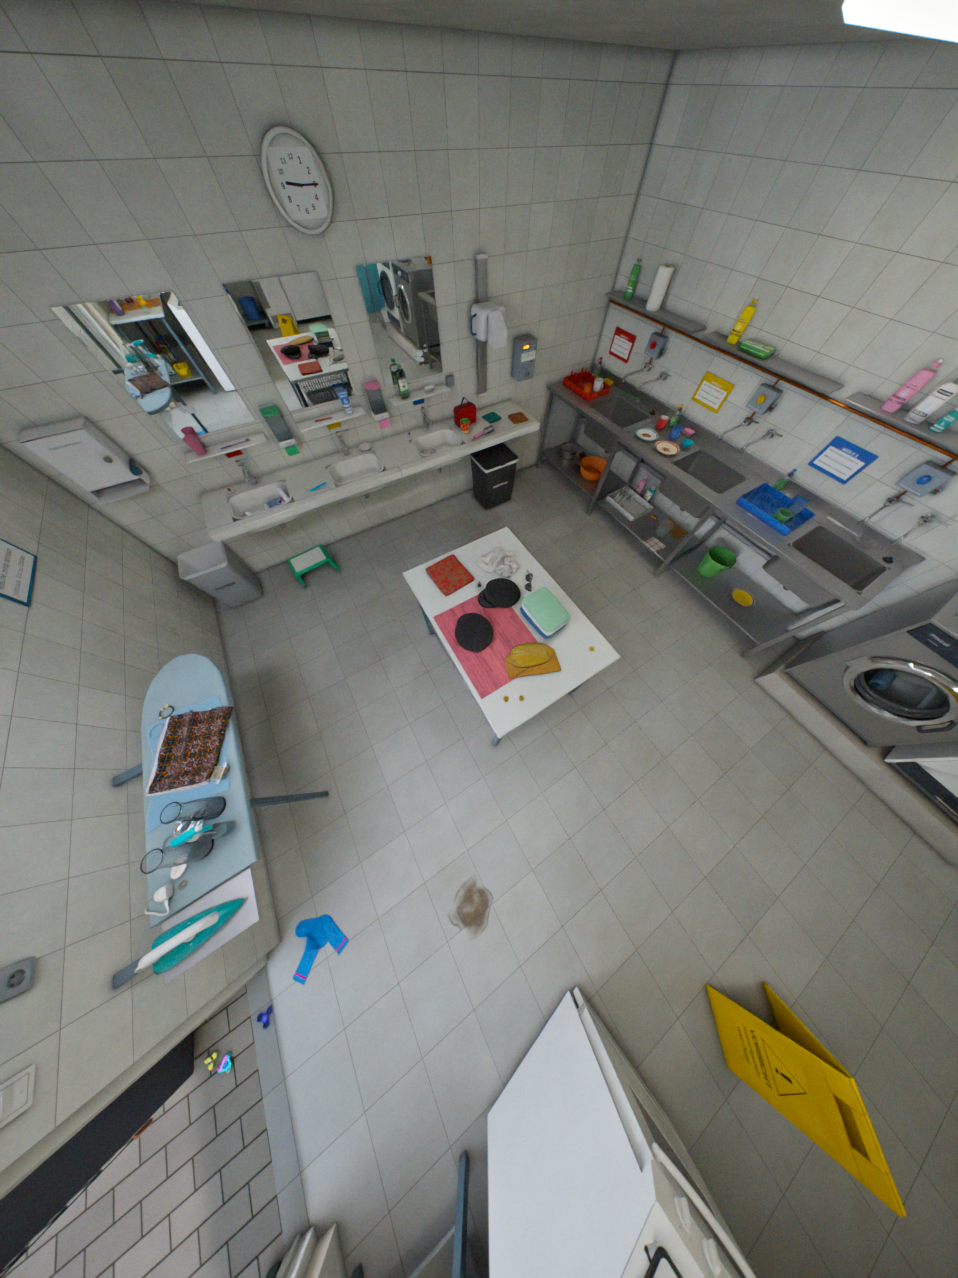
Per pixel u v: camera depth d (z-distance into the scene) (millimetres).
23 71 1018
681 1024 1531
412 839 1888
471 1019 1528
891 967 1645
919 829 1924
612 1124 986
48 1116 779
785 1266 1219
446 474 3199
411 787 2028
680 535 2967
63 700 1262
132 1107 1189
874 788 2040
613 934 1691
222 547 2402
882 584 1829
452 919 1710
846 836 1935
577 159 1899
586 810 1980
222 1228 1238
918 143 1328
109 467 1740
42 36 997
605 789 2042
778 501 2183
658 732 2230
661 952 1659
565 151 1844
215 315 1614
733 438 2385
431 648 2532
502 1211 1038
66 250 1279
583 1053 1246
